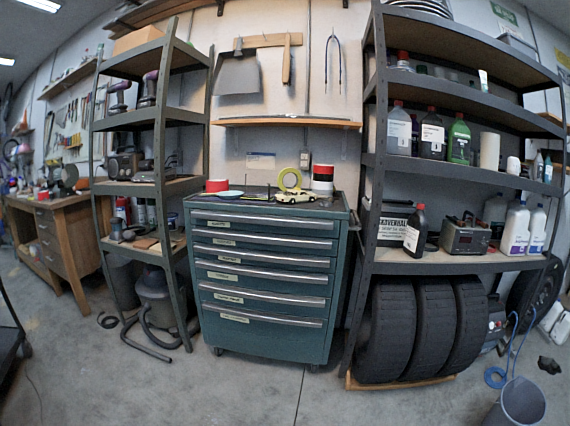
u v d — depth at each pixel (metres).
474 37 0.603
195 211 0.948
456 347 0.764
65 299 1.306
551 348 0.709
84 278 1.701
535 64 0.531
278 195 0.966
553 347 0.704
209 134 1.377
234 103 1.311
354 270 1.410
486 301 0.796
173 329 1.305
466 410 0.647
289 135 1.309
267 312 1.033
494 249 0.919
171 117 0.967
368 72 1.153
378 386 0.961
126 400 0.713
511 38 0.619
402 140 0.863
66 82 1.344
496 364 0.871
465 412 0.637
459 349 0.750
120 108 0.995
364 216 1.071
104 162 1.513
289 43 1.095
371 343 0.846
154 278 1.263
